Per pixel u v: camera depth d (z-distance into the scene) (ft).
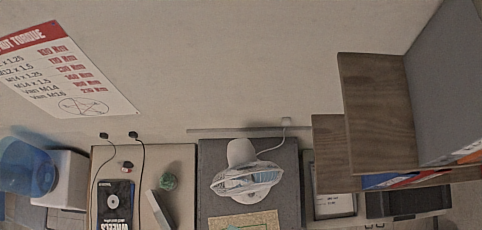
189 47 2.219
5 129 3.716
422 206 4.387
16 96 2.656
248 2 1.760
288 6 1.806
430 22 1.800
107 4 1.614
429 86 1.906
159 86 2.829
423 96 2.004
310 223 4.992
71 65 2.239
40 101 2.860
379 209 4.373
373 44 2.213
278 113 3.668
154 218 4.440
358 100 2.214
